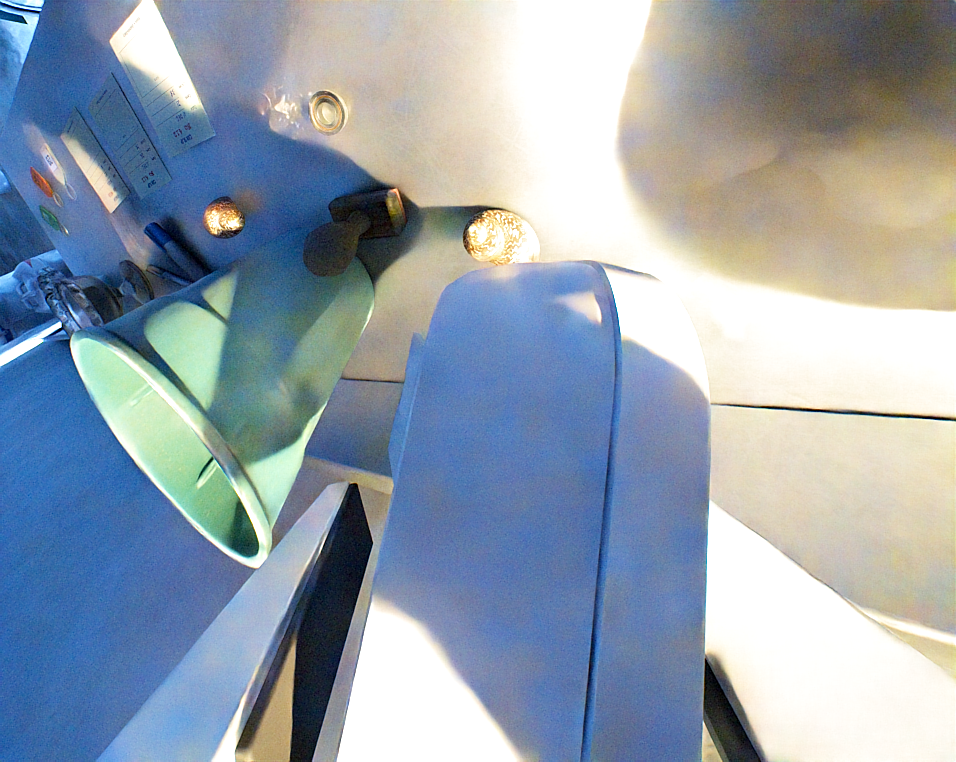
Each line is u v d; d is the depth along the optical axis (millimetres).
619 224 174
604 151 165
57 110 447
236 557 172
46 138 499
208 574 237
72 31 359
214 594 223
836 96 124
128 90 348
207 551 254
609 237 178
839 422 154
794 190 138
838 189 132
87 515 354
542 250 198
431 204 223
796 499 138
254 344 170
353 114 227
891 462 136
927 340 135
